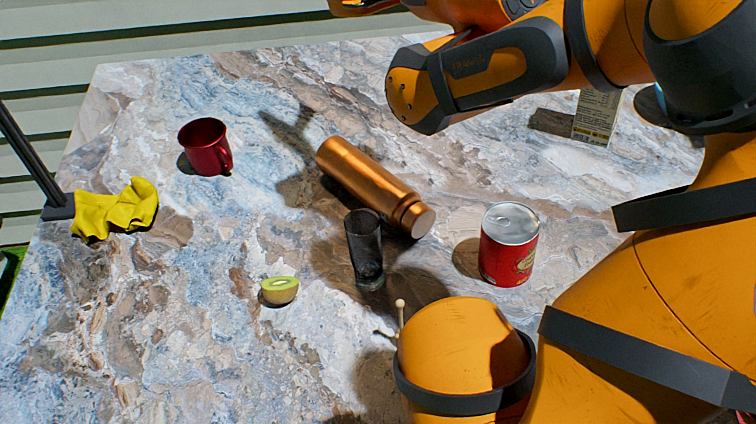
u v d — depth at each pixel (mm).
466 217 1083
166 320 969
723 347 314
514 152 1187
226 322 962
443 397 429
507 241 907
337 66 1400
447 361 457
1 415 876
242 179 1171
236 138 1250
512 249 906
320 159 1122
